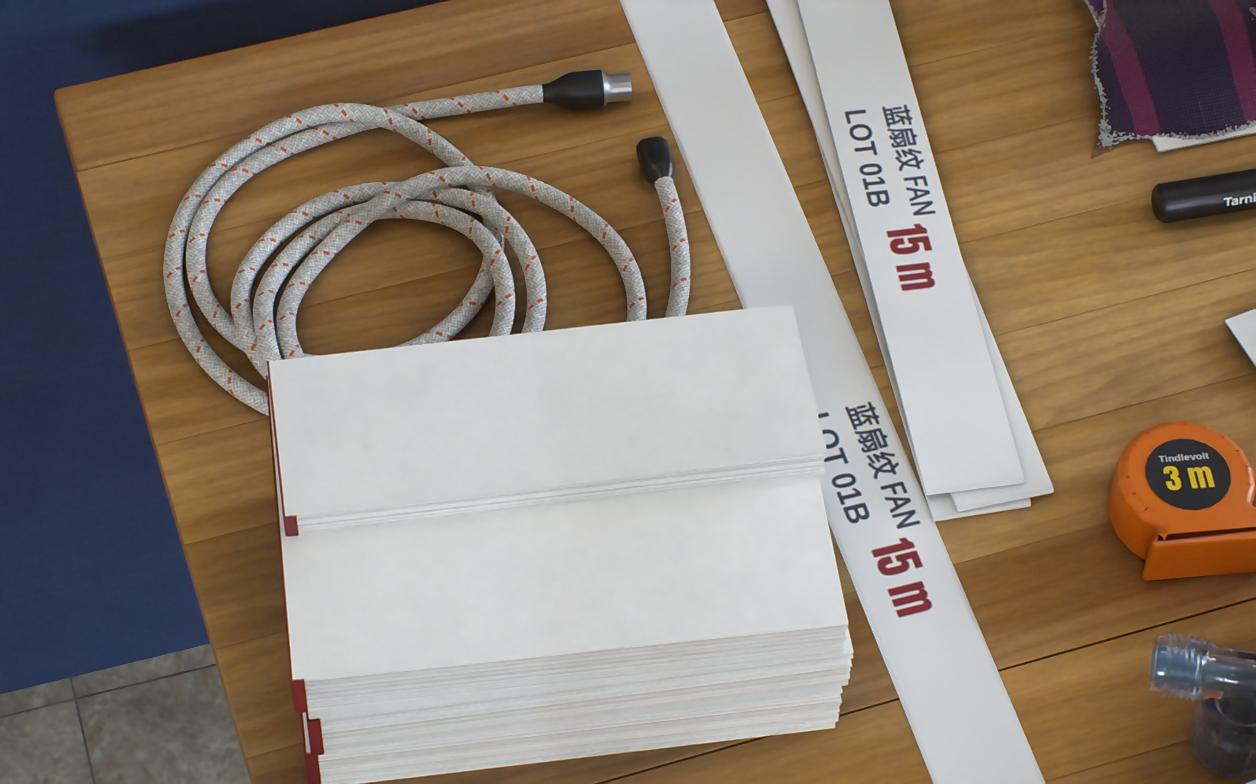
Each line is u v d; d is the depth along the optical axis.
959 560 1.187
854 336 1.248
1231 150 1.310
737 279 1.264
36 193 1.444
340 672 1.067
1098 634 1.169
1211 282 1.269
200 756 1.873
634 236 1.276
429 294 1.256
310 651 1.072
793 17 1.343
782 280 1.264
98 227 1.272
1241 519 1.166
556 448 1.109
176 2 1.368
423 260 1.266
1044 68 1.335
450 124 1.309
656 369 1.131
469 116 1.311
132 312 1.247
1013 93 1.326
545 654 1.073
